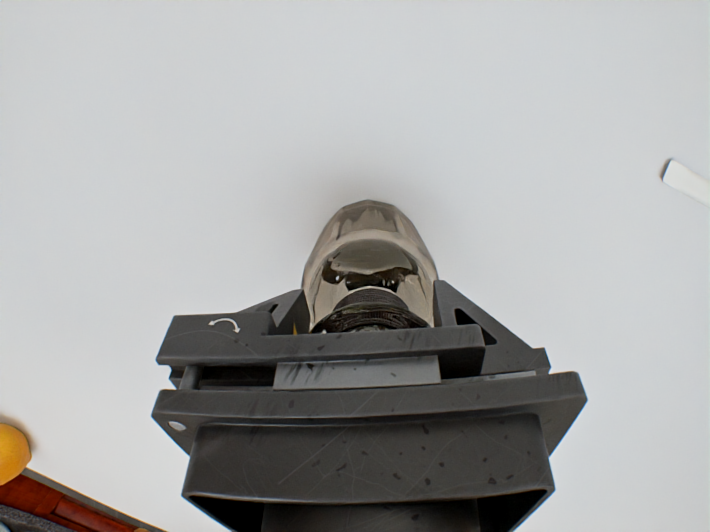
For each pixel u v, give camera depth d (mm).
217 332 106
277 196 244
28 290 283
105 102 222
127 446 349
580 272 253
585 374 287
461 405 81
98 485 388
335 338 100
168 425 92
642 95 203
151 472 363
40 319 294
